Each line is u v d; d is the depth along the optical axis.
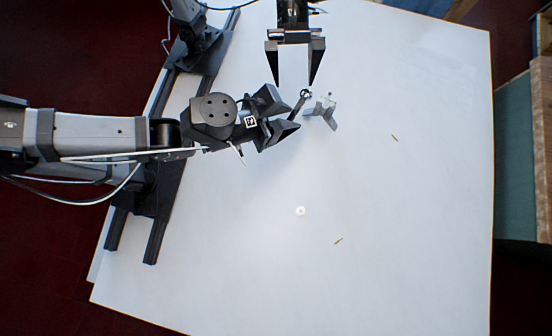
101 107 1.582
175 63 0.776
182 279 0.659
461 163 0.742
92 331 1.239
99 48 1.708
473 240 0.682
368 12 0.890
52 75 1.652
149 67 1.656
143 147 0.385
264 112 0.426
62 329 1.241
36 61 1.684
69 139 0.326
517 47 1.721
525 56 1.700
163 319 0.630
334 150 0.751
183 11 0.594
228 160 0.743
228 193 0.719
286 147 0.753
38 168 0.360
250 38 0.853
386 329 0.625
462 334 0.618
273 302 0.646
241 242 0.686
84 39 1.732
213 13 0.886
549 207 0.609
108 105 1.585
